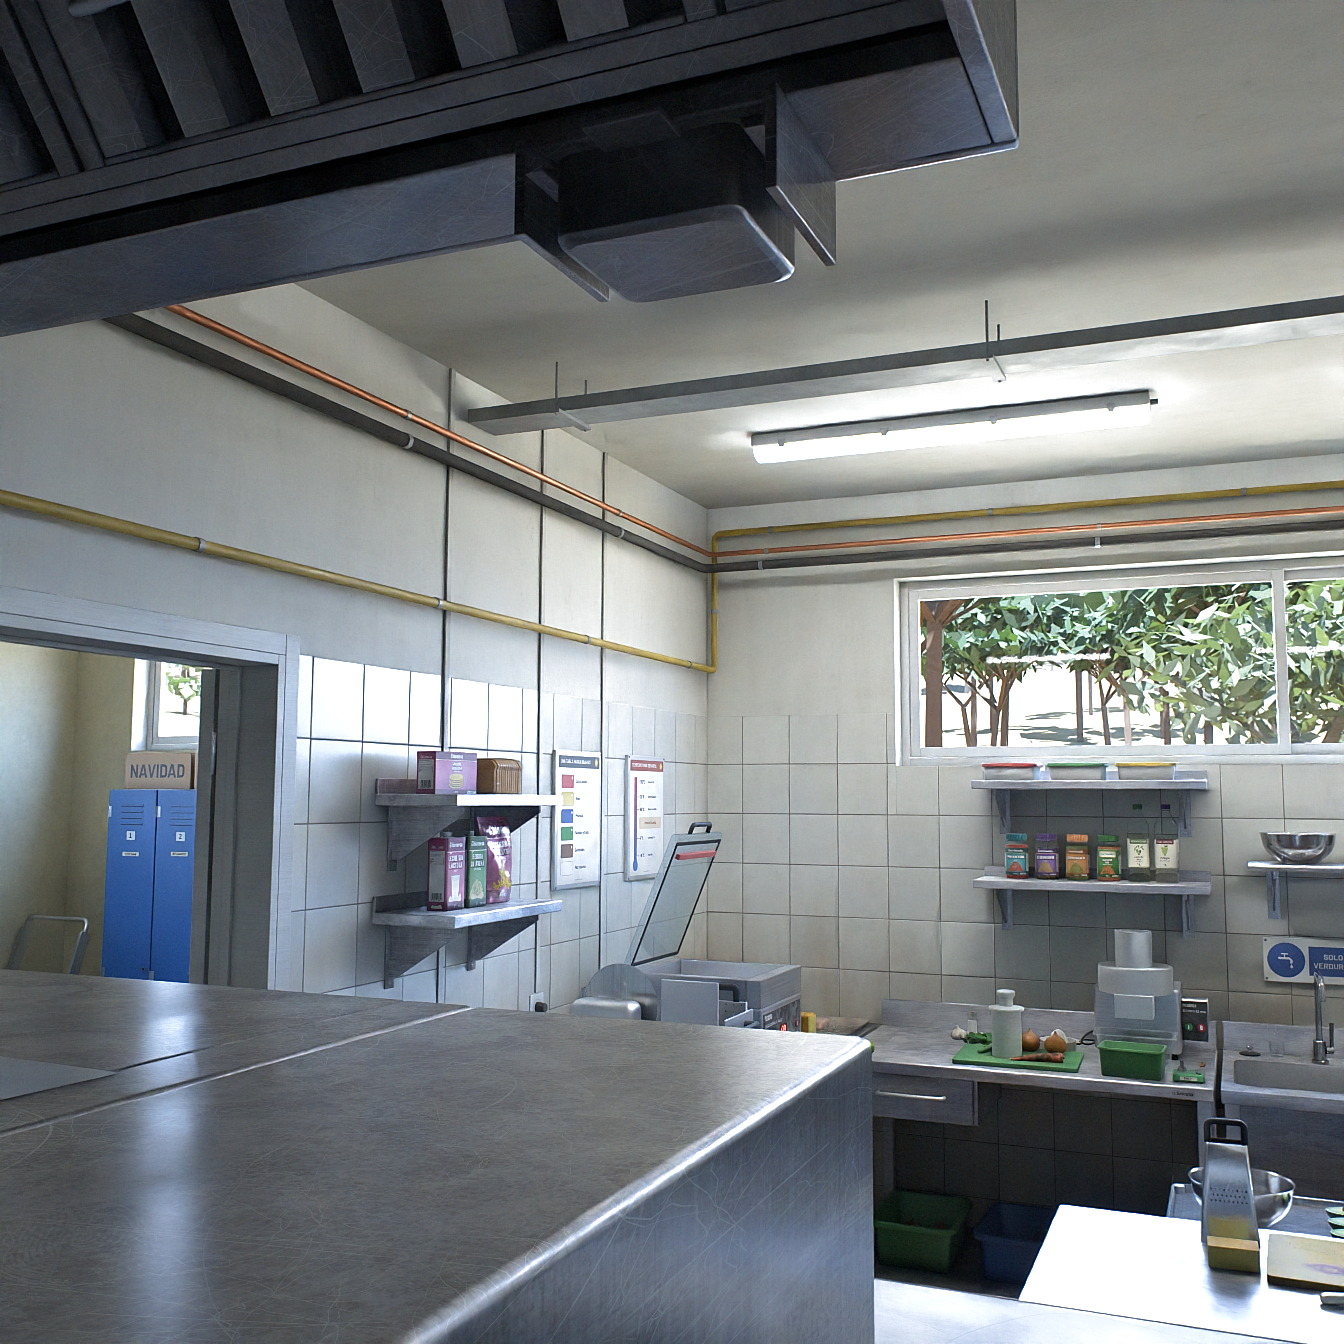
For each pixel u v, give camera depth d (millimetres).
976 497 5161
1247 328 3035
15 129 784
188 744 6752
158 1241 345
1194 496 4791
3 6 732
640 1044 622
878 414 4210
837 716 5300
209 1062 576
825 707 5326
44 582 2460
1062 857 4906
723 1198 455
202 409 2856
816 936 5250
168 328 2772
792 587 5429
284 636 3055
